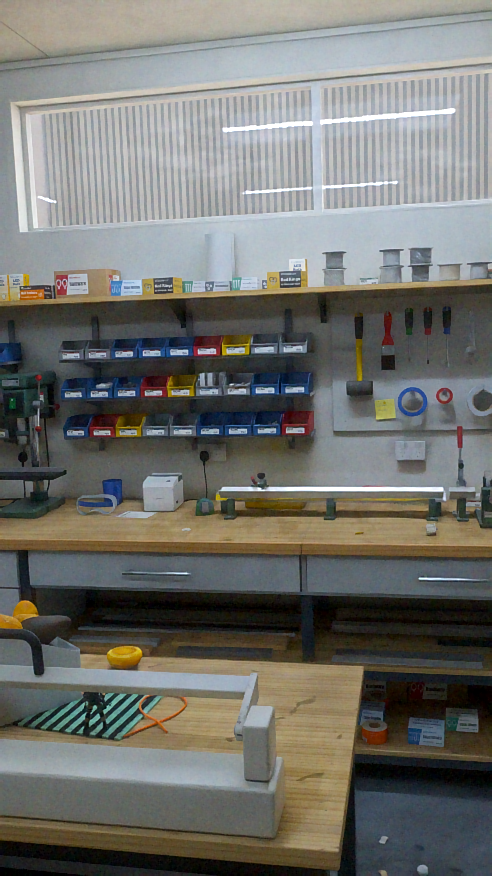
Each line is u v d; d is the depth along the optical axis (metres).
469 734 2.951
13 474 3.330
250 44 3.211
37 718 1.590
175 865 1.255
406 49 3.115
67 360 3.366
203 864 1.245
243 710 1.267
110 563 2.910
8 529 3.088
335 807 1.269
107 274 3.280
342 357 3.304
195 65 3.271
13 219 3.503
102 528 3.049
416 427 3.288
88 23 3.008
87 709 1.527
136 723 1.560
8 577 2.994
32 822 1.259
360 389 3.238
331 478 3.400
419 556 2.672
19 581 3.003
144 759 1.283
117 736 1.509
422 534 2.795
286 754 1.431
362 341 3.281
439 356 3.233
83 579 2.938
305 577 2.800
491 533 2.775
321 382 3.352
